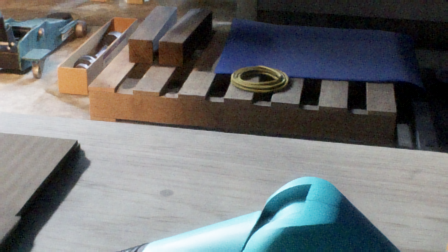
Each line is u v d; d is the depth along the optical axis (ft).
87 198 1.309
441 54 10.367
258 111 7.613
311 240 0.659
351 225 0.682
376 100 7.638
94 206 1.284
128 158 1.456
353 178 1.400
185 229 1.223
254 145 1.523
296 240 0.658
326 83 8.062
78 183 1.359
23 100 8.484
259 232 0.684
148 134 1.561
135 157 1.461
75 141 1.467
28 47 9.122
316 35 9.563
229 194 1.333
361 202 1.318
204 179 1.384
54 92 8.731
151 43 8.417
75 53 9.134
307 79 8.704
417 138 7.224
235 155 1.479
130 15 11.841
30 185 1.299
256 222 0.760
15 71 9.356
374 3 10.449
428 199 1.333
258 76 8.216
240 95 7.682
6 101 8.445
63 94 8.680
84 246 1.170
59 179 1.371
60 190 1.333
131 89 8.734
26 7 12.142
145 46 8.442
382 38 9.397
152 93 7.737
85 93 8.671
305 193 0.734
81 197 1.312
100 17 11.697
